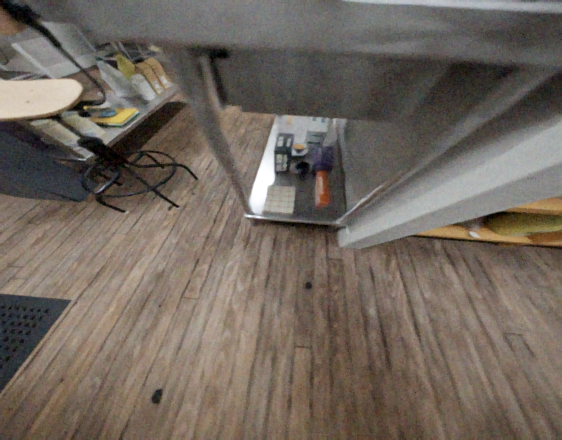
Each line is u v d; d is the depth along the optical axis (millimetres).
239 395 577
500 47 152
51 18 1009
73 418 537
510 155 248
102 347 640
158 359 625
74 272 796
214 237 925
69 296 737
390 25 144
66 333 661
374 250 909
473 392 599
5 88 539
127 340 655
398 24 143
